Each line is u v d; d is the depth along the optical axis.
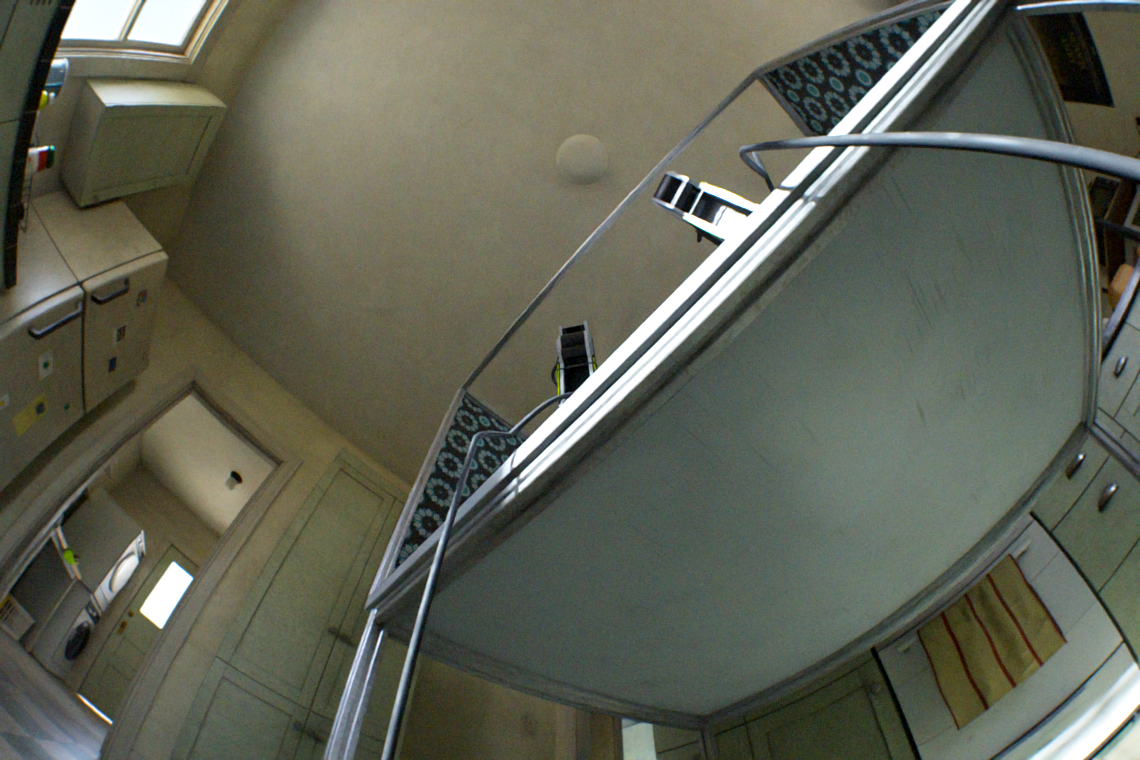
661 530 0.469
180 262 2.014
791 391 0.383
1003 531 0.511
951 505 0.486
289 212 1.944
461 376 2.436
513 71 1.670
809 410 0.394
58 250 0.684
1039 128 0.213
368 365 2.400
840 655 0.685
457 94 1.716
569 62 1.652
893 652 0.757
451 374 2.430
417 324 2.284
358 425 2.605
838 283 0.331
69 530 1.528
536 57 1.637
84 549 1.588
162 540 2.692
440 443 0.998
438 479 0.932
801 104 0.808
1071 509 0.505
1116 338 0.491
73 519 1.612
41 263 0.596
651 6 1.492
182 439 2.728
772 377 0.376
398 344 2.339
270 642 1.174
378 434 2.636
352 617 1.545
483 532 0.423
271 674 1.079
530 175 1.923
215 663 0.924
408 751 1.448
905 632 0.777
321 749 0.988
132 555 2.059
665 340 0.348
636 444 0.410
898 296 0.333
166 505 2.949
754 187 1.922
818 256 0.321
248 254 2.039
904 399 0.389
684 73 1.662
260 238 2.000
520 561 0.495
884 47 0.414
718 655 0.641
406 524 0.750
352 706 0.405
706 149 1.844
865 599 0.592
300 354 2.360
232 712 0.842
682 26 1.538
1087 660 0.244
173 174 1.308
